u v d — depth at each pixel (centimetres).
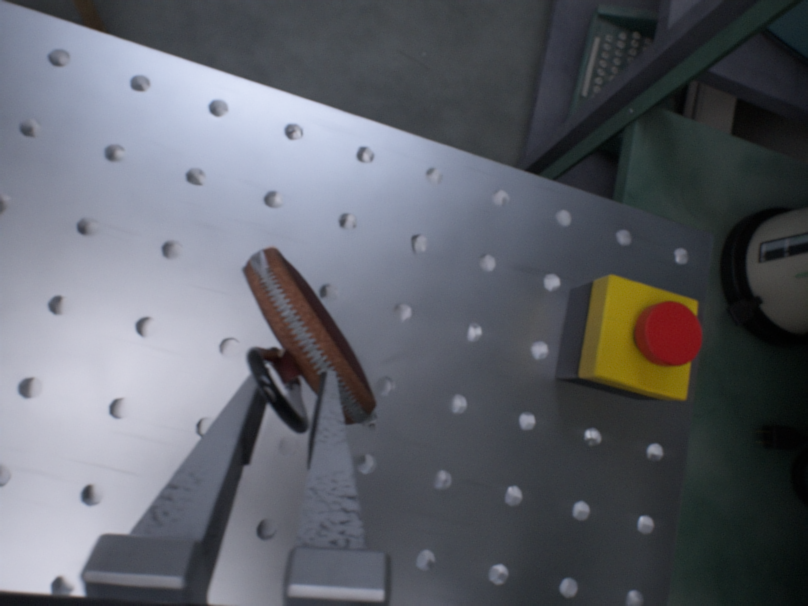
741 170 80.5
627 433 43.3
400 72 128.9
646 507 42.6
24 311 35.5
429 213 42.5
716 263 77.0
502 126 132.5
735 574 70.4
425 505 39.1
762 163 81.5
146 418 36.1
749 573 70.9
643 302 39.1
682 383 38.8
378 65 128.0
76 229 36.9
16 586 33.1
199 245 38.5
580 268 44.6
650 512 42.7
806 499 73.8
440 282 41.9
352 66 126.5
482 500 40.0
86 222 38.1
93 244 37.0
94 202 37.4
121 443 35.6
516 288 43.1
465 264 42.5
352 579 12.5
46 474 34.4
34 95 37.7
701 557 69.8
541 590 39.9
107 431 35.5
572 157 94.1
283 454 38.1
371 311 40.4
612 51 124.3
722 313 76.0
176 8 119.8
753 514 72.3
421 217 42.3
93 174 37.7
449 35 133.2
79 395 35.5
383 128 42.8
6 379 34.7
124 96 38.9
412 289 41.3
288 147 40.9
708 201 78.4
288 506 37.1
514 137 132.7
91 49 38.9
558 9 125.4
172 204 38.5
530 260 43.7
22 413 34.6
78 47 38.8
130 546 12.6
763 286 71.9
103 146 38.1
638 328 36.7
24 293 35.7
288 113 41.3
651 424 43.8
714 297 76.1
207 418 38.0
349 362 21.8
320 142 41.5
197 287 38.0
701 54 66.7
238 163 40.0
